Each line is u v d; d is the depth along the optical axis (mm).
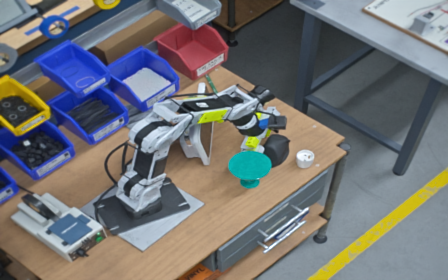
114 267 2102
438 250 3028
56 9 2645
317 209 2839
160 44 2276
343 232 3076
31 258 2119
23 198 2078
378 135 3111
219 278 2692
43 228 2068
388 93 3456
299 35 3651
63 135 2123
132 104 2289
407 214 3117
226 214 2188
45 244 2128
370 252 3026
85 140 2214
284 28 3676
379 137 3105
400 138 3321
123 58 2243
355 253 3024
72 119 2130
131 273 2092
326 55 3581
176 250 2128
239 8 3536
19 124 1932
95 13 2788
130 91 2199
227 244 2200
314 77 3511
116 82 2229
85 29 2818
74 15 2629
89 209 2189
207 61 2310
